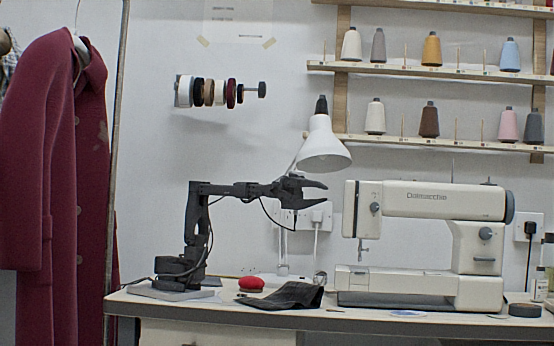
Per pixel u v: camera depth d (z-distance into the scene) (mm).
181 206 2070
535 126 1923
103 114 1847
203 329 1475
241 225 2056
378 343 2019
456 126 1963
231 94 1940
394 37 2039
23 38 2122
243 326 1448
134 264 2076
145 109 2086
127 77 2093
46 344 1525
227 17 2075
